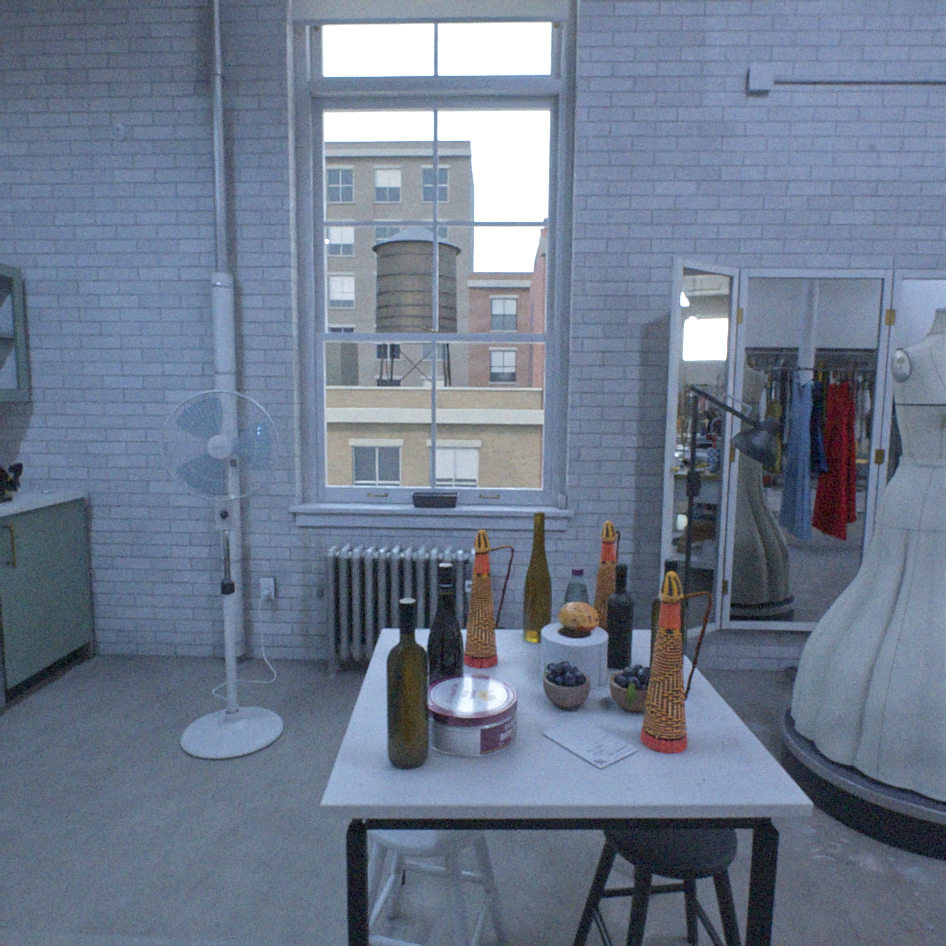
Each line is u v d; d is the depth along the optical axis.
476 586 1.559
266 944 1.637
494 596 3.366
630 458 3.259
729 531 3.220
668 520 2.976
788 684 3.190
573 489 3.288
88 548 3.419
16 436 3.364
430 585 3.134
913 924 1.713
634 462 3.261
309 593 3.401
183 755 2.505
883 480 3.164
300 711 2.871
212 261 3.225
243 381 3.288
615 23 3.031
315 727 2.733
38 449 3.368
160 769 2.408
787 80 3.009
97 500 3.387
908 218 3.080
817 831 2.090
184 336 3.273
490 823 1.083
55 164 3.200
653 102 3.064
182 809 2.174
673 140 3.080
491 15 3.091
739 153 3.076
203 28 3.101
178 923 1.698
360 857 1.078
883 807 2.027
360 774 1.114
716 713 1.344
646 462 3.258
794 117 3.048
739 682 3.210
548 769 1.135
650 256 3.145
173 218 3.209
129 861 1.925
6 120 3.184
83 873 1.872
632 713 1.342
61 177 3.206
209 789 2.288
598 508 3.294
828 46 3.007
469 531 3.332
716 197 3.102
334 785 1.081
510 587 3.357
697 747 1.211
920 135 3.036
